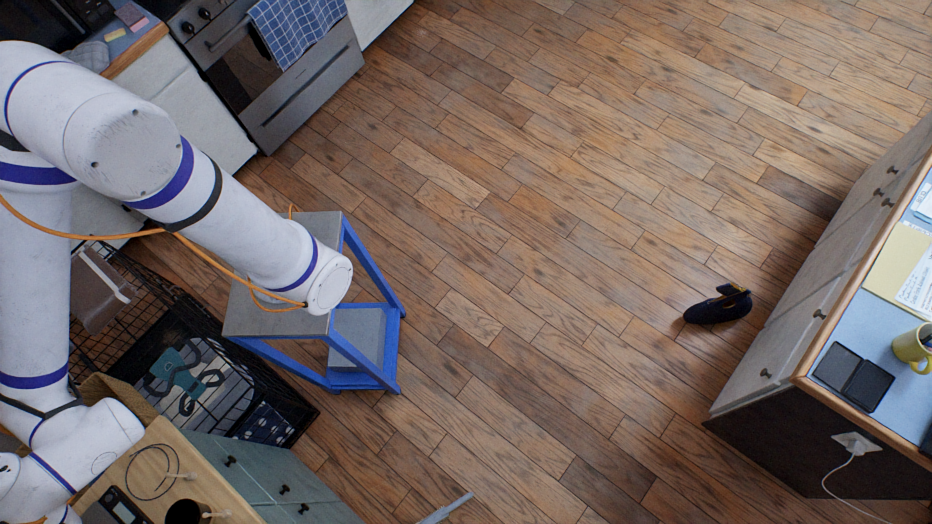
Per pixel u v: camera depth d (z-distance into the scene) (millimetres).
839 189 2450
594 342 2290
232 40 2217
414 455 2184
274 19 2235
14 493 806
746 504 2004
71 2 1844
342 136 2832
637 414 2162
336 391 2249
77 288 1873
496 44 2972
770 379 1546
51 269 828
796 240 2377
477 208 2591
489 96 2840
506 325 2355
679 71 2784
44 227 730
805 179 2485
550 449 2143
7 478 800
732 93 2702
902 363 1271
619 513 2033
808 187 2468
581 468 2106
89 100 633
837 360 1284
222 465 1451
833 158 2512
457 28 3044
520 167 2655
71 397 963
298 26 2366
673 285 2352
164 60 2069
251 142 2667
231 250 954
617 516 2030
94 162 640
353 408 2281
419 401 2265
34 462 855
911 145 1833
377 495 2140
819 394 1269
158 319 2487
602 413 2177
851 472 1561
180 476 1293
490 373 2282
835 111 2606
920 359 1221
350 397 2300
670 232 2448
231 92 2355
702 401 2158
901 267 1352
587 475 2094
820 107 2623
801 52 2757
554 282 2410
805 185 2473
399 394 2284
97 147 627
